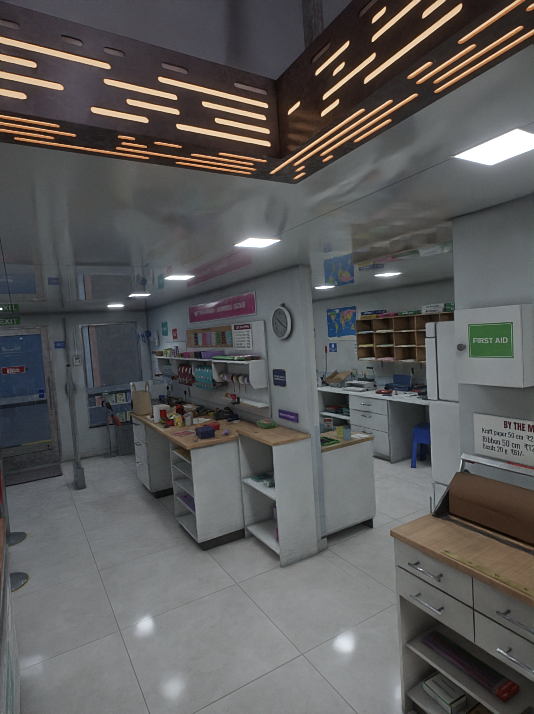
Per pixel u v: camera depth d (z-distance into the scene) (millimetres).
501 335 1771
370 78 898
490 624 1489
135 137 1015
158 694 2094
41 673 2279
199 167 1221
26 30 880
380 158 1255
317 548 3321
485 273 1935
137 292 4314
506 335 1753
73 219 1658
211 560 3309
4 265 2472
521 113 1033
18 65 874
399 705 1945
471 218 1968
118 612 2750
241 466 3594
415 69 817
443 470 2439
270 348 3650
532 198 1734
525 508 1650
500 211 1850
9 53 865
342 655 2264
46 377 6267
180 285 3975
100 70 954
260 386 3680
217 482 3509
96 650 2423
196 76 1069
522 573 1469
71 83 925
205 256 2612
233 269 3212
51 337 6262
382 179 1438
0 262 2379
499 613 1409
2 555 1766
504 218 1838
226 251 2500
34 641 2531
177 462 3913
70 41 926
